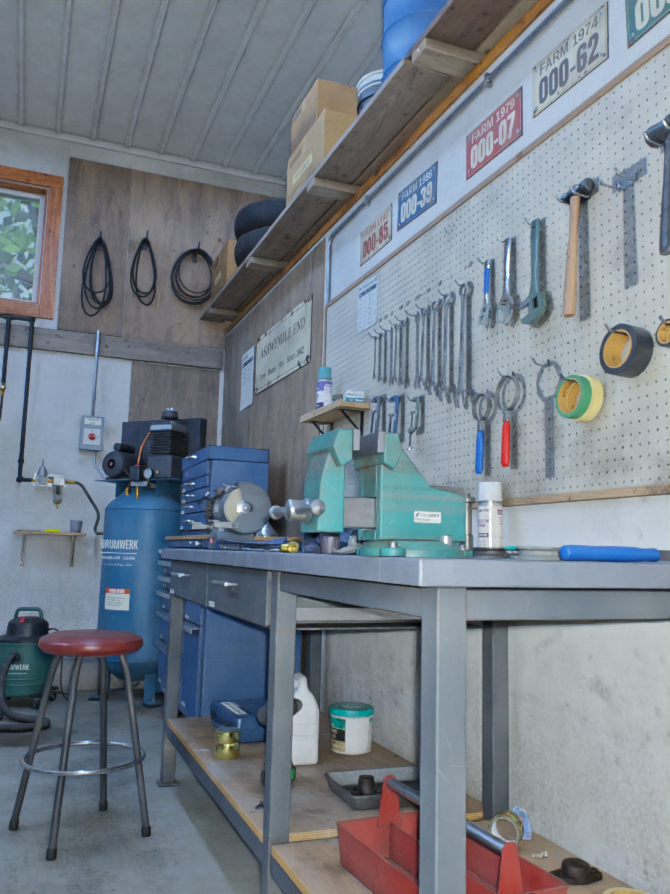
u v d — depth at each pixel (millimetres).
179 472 4691
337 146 3033
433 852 1076
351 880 1558
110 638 2435
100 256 5215
